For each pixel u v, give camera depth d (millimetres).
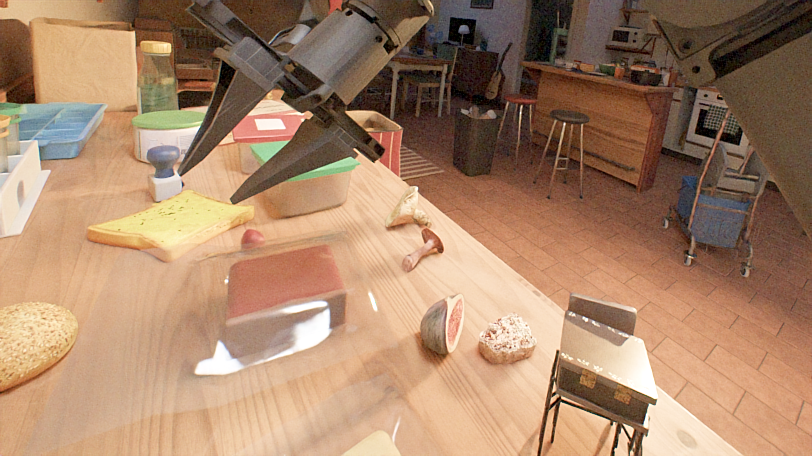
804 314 1846
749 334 1656
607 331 260
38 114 685
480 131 2925
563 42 9633
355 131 315
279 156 279
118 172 565
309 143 278
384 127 1788
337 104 296
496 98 5770
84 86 785
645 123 3081
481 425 272
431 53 5257
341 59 269
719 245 2189
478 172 3030
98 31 782
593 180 3305
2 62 761
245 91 230
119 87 820
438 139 3888
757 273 2160
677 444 278
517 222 2375
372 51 283
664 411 302
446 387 298
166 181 500
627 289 1855
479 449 257
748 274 2073
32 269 359
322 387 284
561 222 2453
